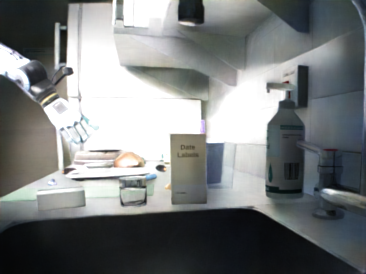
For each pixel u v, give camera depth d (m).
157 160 1.602
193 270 0.549
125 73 1.500
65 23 1.931
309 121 0.690
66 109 0.917
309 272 0.388
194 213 0.534
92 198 0.611
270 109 0.882
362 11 0.361
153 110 1.577
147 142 1.592
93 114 1.479
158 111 1.586
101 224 0.483
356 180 0.534
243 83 1.085
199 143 0.556
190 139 0.552
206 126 1.698
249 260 0.565
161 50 1.048
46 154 2.030
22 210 0.500
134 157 1.084
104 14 1.417
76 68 1.417
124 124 1.539
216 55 1.028
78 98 1.525
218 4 0.775
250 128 1.042
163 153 1.427
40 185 0.770
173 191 0.560
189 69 1.554
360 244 0.365
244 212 0.554
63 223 0.463
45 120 1.993
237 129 1.173
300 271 0.410
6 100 1.880
